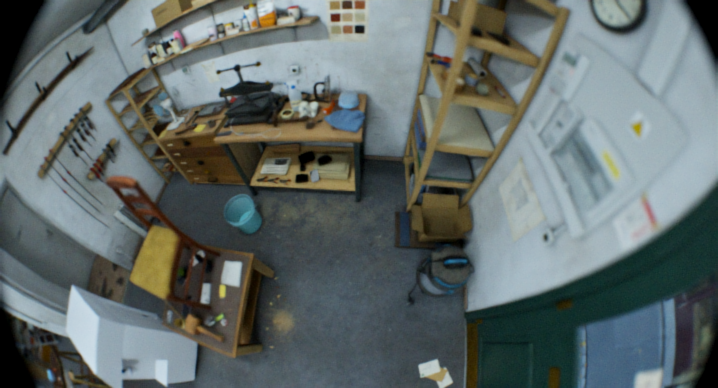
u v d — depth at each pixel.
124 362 0.521
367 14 1.145
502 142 1.182
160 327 1.024
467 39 0.704
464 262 1.301
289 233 1.943
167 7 0.675
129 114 1.382
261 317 1.517
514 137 1.102
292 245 1.881
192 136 1.501
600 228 0.485
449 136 1.363
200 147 1.642
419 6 1.057
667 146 0.166
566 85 0.550
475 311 1.386
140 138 1.646
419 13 1.103
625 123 0.330
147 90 1.371
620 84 0.306
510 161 1.160
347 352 1.409
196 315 1.076
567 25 0.464
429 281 1.457
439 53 1.355
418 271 1.533
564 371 0.453
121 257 1.400
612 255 0.408
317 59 1.468
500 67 1.148
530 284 0.872
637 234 0.306
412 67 1.492
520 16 0.772
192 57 1.282
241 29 1.053
